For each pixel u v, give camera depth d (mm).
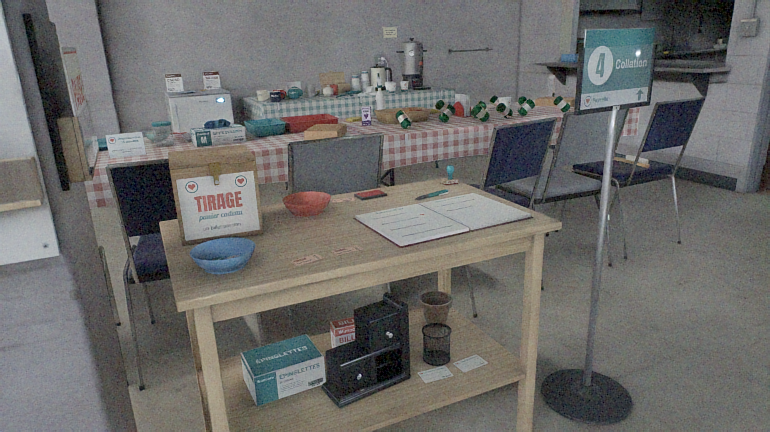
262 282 1104
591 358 1818
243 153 1376
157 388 2006
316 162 2049
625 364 2050
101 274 1270
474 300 2421
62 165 892
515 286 2718
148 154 2464
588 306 2494
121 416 1172
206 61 4819
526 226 1373
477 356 1637
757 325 2286
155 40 4605
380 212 1488
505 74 6185
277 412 1422
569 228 3497
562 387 1892
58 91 980
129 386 2024
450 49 5797
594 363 2063
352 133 2830
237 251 1238
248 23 4880
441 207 1513
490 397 1891
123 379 1347
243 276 1136
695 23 7224
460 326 1812
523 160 2354
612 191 4272
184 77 4779
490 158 2225
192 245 1323
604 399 1821
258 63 5011
